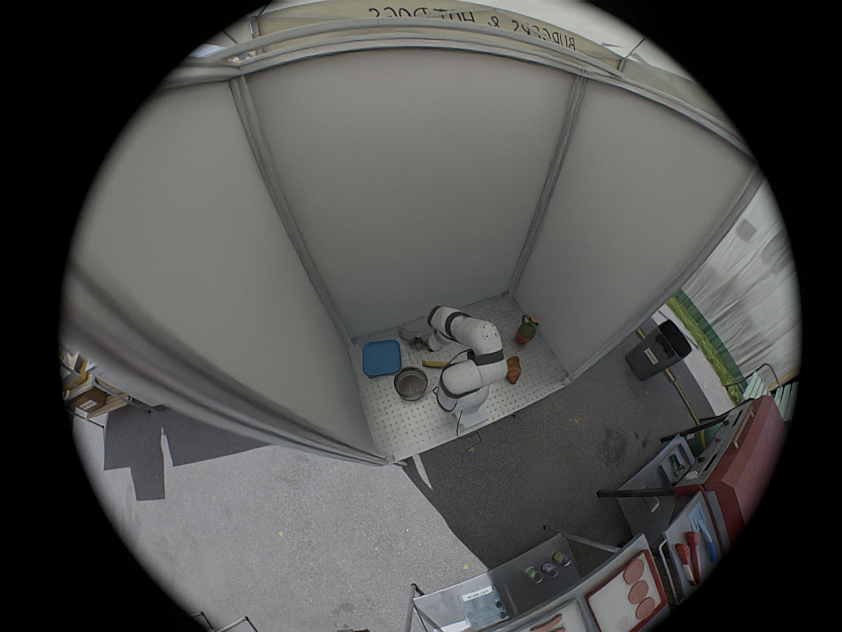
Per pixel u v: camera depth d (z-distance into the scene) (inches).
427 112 19.13
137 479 45.61
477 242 37.02
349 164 21.03
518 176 28.99
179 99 4.97
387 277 36.15
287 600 36.91
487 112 20.59
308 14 20.48
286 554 44.10
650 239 20.87
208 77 5.88
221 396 5.75
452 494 55.03
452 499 54.36
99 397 45.86
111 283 2.59
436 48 13.87
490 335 22.19
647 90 12.07
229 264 10.01
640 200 20.12
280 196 19.74
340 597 39.46
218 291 8.62
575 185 27.59
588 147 22.97
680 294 90.97
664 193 17.15
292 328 17.58
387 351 44.64
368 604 39.05
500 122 21.92
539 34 32.32
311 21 22.68
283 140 16.52
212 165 8.80
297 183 20.39
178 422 59.60
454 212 30.81
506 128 22.71
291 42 25.06
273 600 36.14
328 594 39.56
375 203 25.78
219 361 7.60
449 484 56.39
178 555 36.26
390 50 13.16
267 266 15.43
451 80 16.87
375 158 21.50
